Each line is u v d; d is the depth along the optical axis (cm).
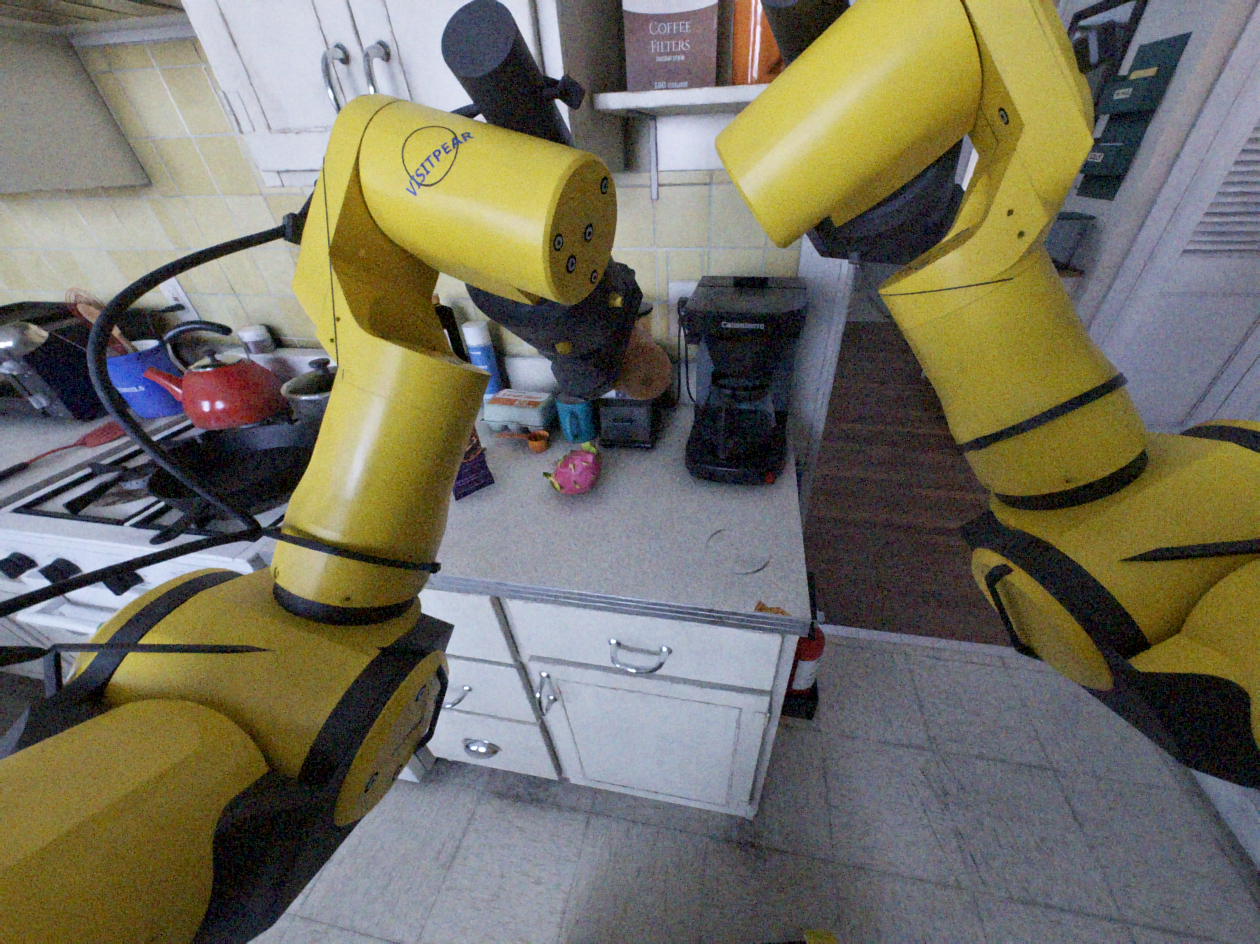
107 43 89.5
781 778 124.7
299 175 69.1
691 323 69.7
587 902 105.2
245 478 87.5
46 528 81.3
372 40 56.3
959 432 24.3
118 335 103.0
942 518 208.5
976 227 21.5
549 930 101.6
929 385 322.1
